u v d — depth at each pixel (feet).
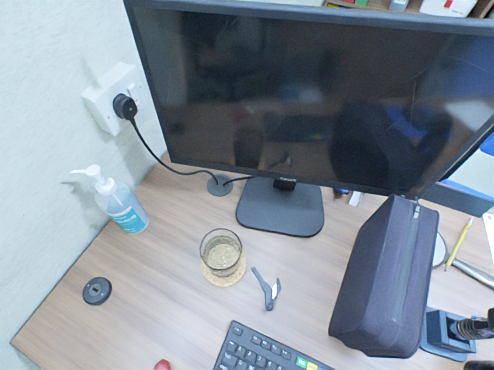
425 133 1.276
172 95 1.396
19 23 1.119
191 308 1.735
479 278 1.764
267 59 1.144
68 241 1.837
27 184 1.418
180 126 1.562
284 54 1.113
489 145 2.885
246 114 1.398
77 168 1.670
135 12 1.098
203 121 1.496
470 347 1.442
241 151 1.627
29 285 1.682
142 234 2.009
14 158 1.308
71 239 1.855
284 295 1.765
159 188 2.219
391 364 1.557
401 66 1.059
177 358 1.593
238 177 2.150
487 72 1.015
